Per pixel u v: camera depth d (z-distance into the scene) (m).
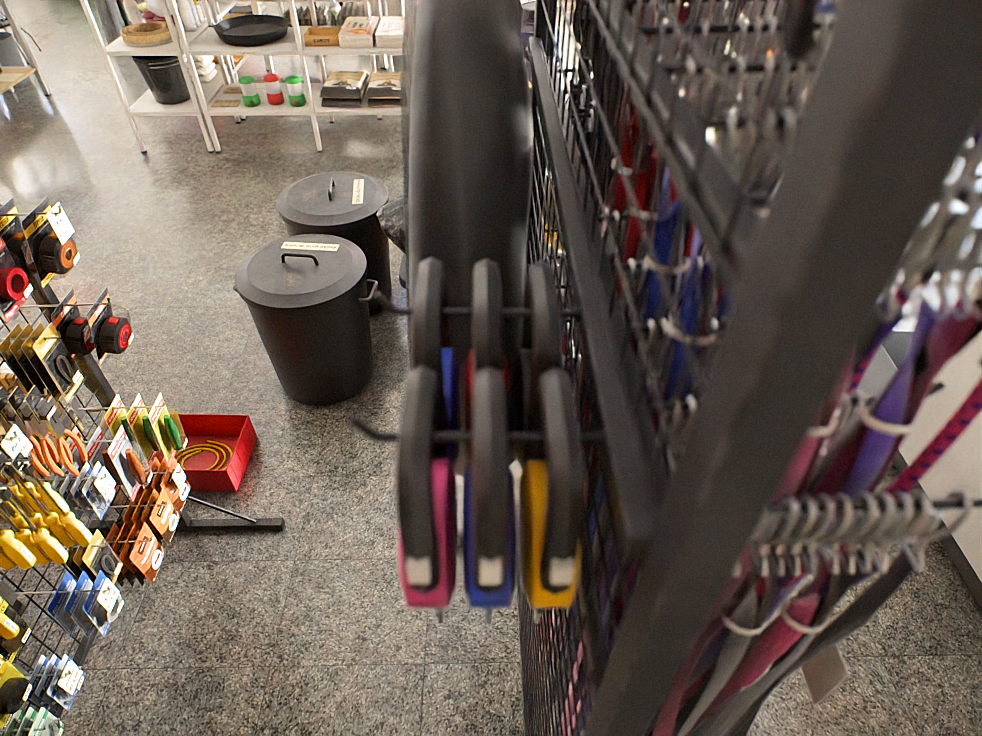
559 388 0.369
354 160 3.846
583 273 0.484
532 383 0.441
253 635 1.726
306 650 1.697
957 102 0.134
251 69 5.021
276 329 2.073
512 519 0.403
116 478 1.438
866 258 0.162
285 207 2.416
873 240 0.158
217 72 4.224
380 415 2.319
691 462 0.248
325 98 3.780
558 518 0.339
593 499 0.512
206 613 1.771
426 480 0.332
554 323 0.421
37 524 1.123
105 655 1.686
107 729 1.555
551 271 0.461
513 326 0.639
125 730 1.554
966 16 0.122
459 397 0.528
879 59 0.130
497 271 0.459
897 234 0.157
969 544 1.803
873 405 0.373
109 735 1.546
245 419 2.171
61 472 1.238
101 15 5.283
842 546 0.489
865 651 1.699
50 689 1.224
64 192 3.542
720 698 0.587
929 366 0.343
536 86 0.796
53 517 1.118
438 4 0.639
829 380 0.194
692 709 0.625
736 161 0.343
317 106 3.798
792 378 0.193
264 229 3.261
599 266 0.537
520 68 0.636
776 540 0.383
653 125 0.324
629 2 0.516
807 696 1.616
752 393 0.197
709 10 0.515
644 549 0.322
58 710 1.347
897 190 0.149
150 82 3.703
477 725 1.564
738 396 0.202
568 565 0.355
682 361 0.444
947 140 0.140
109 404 1.547
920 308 0.324
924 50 0.127
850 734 1.552
